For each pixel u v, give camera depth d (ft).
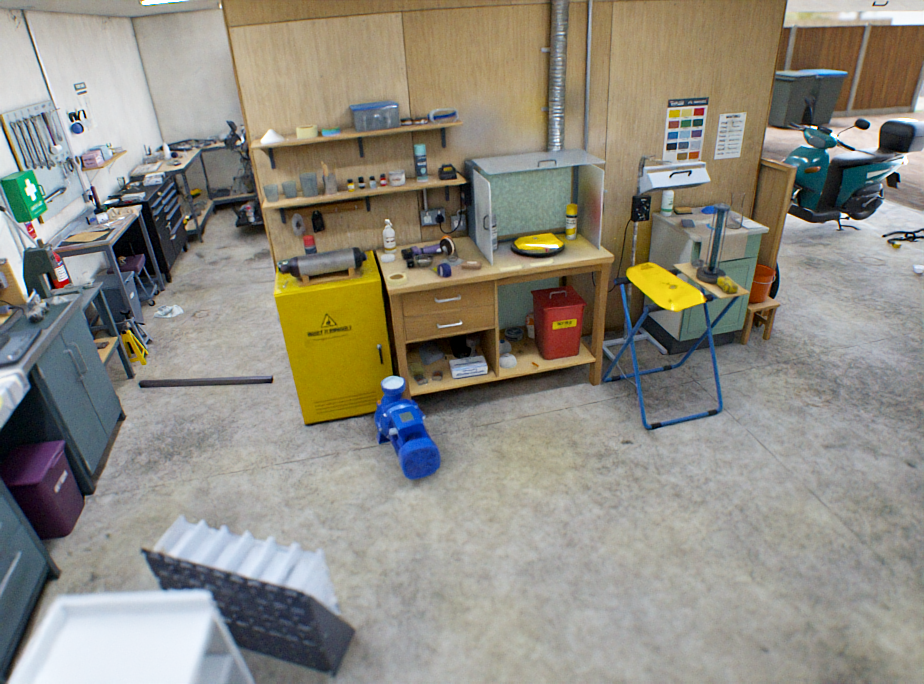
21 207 11.897
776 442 9.966
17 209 11.895
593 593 7.633
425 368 11.633
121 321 15.040
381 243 11.371
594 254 10.460
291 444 10.826
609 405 11.284
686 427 10.527
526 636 7.150
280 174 10.275
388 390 10.134
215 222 23.775
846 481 9.000
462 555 8.360
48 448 8.896
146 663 4.255
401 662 6.938
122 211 15.542
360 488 9.709
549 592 7.703
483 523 8.878
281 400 12.117
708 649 6.781
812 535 8.134
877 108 37.943
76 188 15.210
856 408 10.602
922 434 9.808
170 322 15.725
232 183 26.442
